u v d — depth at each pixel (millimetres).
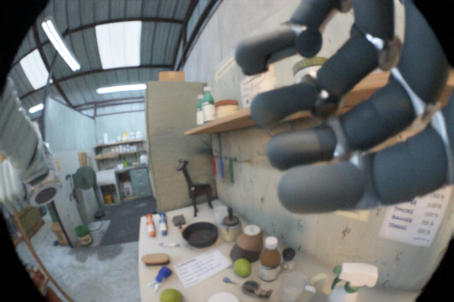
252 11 470
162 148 876
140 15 1308
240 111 317
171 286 305
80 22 649
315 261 356
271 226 565
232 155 787
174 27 1840
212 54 890
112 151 2906
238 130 704
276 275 318
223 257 461
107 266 895
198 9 1247
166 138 887
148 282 300
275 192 530
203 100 642
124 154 3291
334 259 294
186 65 1549
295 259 396
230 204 890
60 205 941
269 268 309
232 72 675
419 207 93
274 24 381
